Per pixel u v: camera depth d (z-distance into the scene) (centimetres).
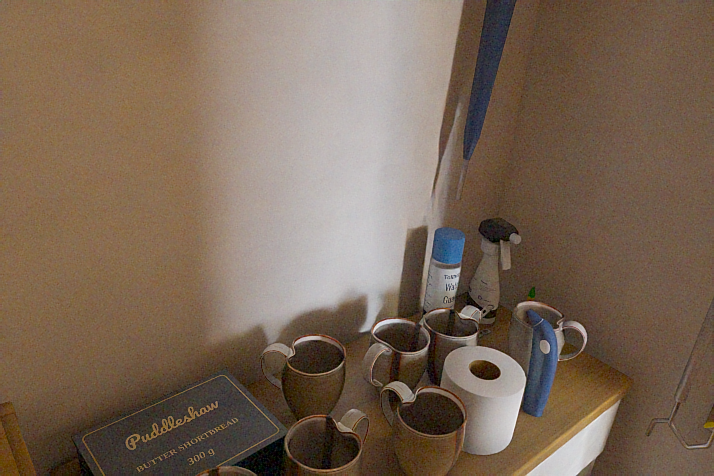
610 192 94.6
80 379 67.6
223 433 66.6
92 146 58.4
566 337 107.8
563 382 90.5
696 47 80.0
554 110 99.1
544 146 102.2
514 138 106.8
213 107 65.4
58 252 60.3
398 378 78.8
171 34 59.3
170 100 61.9
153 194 64.7
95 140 58.4
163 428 66.6
